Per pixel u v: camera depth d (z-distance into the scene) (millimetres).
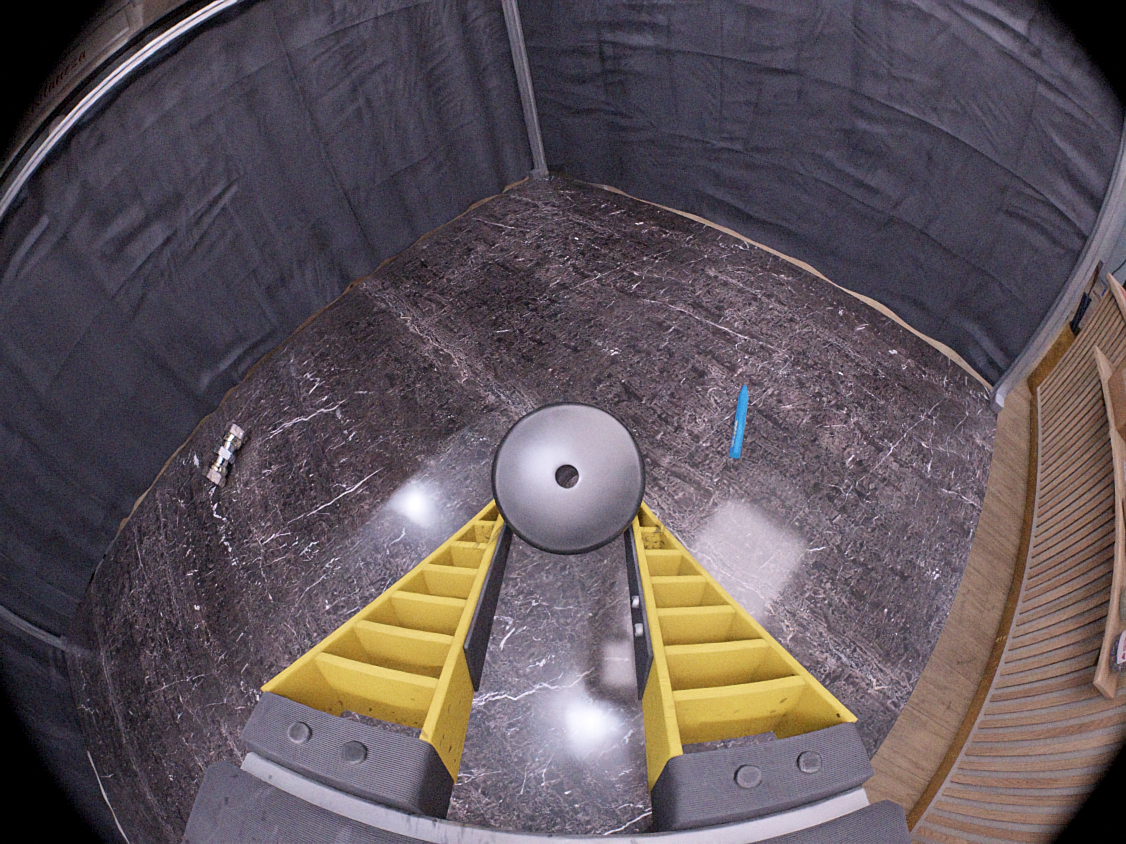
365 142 505
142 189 271
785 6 266
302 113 400
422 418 467
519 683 305
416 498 412
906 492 345
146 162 251
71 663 253
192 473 472
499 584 107
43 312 194
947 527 314
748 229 579
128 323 343
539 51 560
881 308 1699
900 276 437
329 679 64
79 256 221
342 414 488
